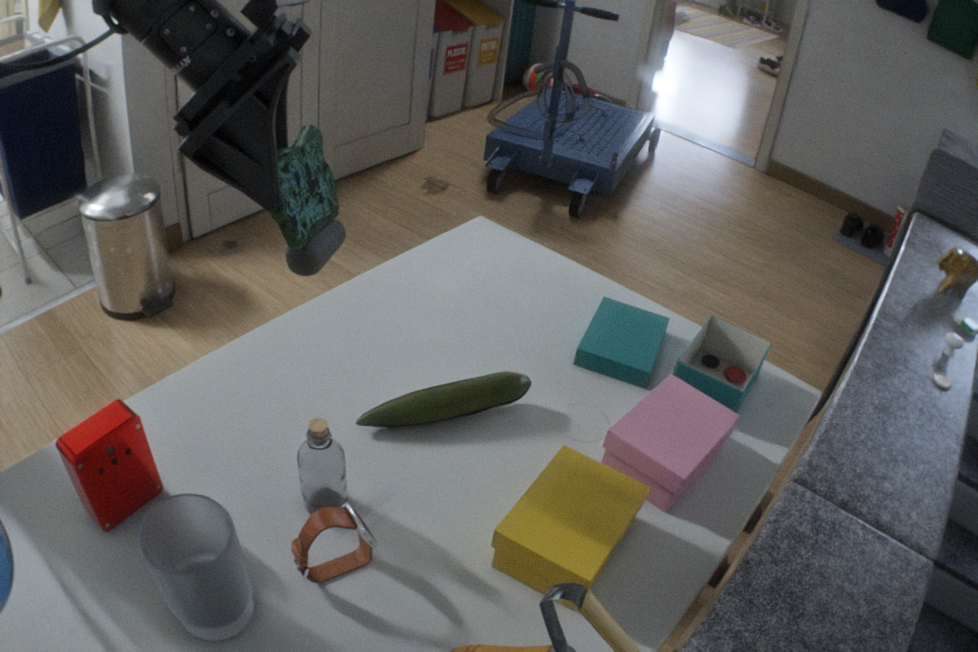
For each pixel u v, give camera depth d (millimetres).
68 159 1938
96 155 1981
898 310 844
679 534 603
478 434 682
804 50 2850
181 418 651
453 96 3337
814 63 2848
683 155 3297
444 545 574
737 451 693
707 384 712
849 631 455
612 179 2610
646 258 2446
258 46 403
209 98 418
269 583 521
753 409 748
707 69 4837
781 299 2337
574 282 914
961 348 790
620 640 365
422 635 502
